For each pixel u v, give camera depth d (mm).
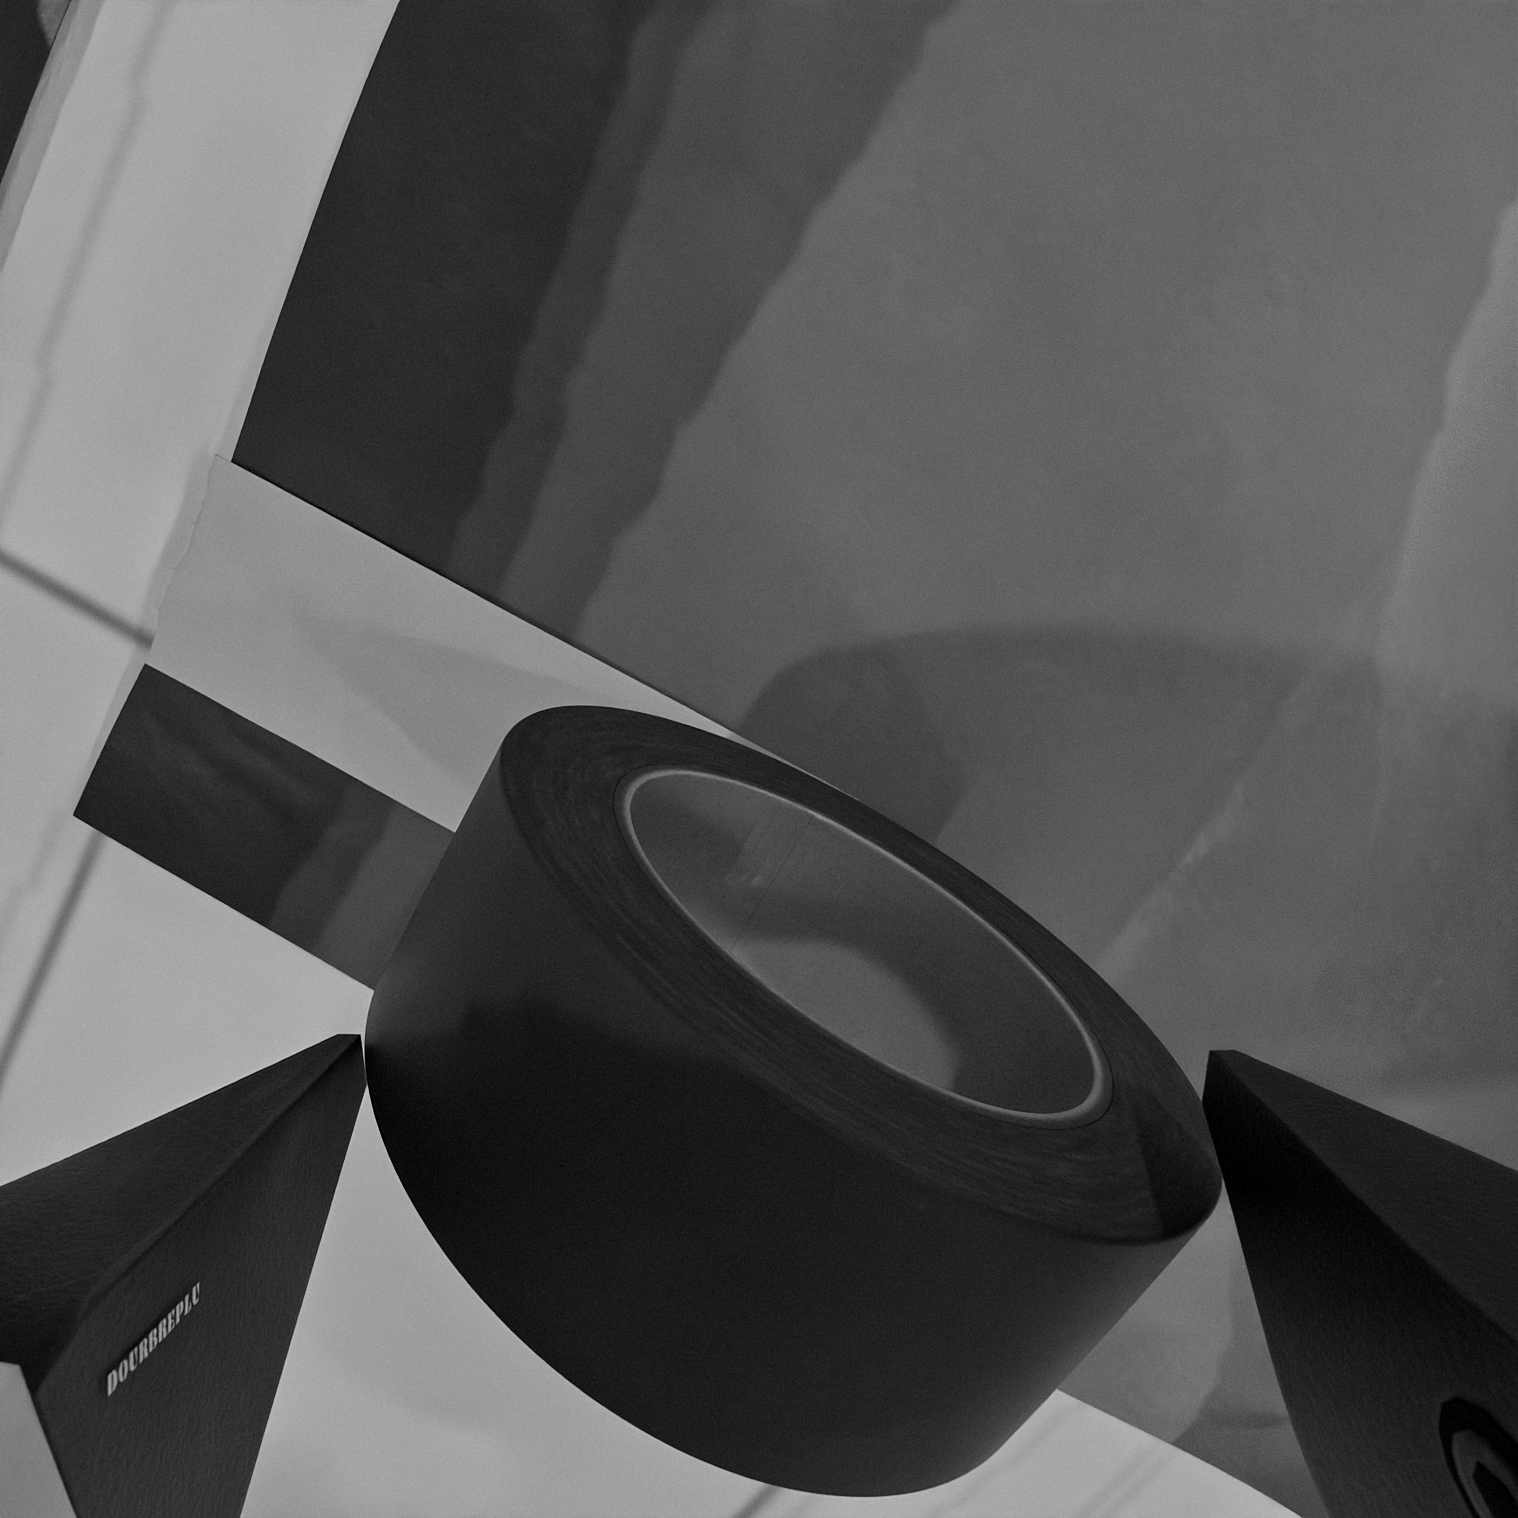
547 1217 102
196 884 197
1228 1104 108
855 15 149
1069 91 146
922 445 159
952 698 165
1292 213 144
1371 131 139
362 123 164
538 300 165
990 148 150
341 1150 122
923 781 168
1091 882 168
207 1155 99
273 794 188
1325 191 142
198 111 169
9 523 189
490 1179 106
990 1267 93
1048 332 153
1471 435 145
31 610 192
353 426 172
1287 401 149
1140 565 157
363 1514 224
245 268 172
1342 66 138
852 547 164
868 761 169
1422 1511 73
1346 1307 80
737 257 158
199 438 180
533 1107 104
